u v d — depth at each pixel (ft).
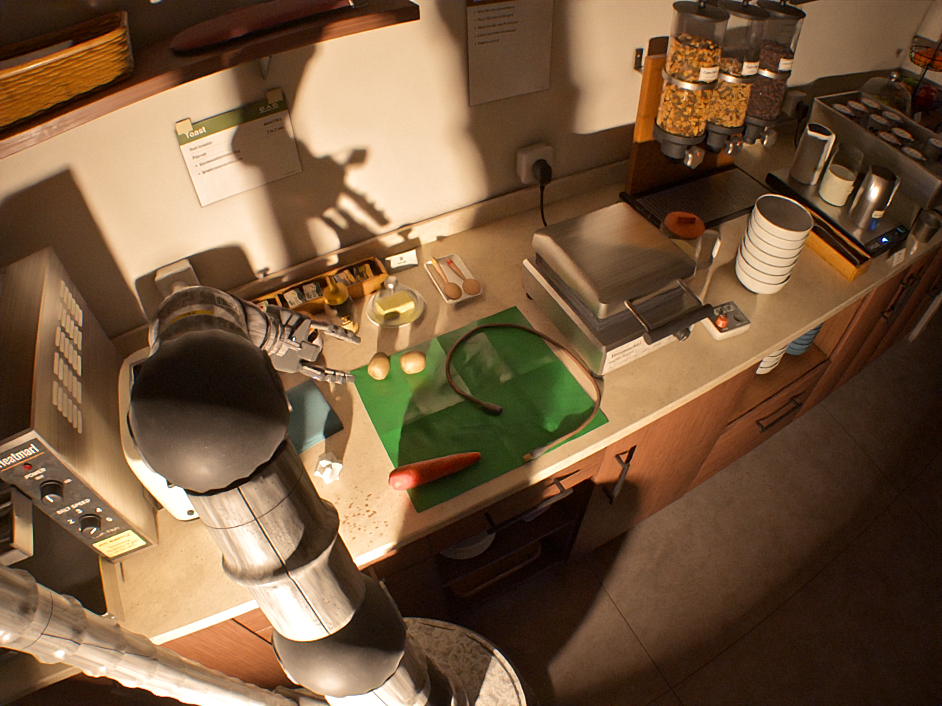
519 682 2.488
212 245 3.529
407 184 3.970
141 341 3.665
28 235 2.749
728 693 4.524
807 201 4.533
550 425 3.252
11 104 1.836
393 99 3.443
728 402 4.184
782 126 5.469
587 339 3.329
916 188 4.133
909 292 4.918
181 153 2.990
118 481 2.505
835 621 4.848
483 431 3.255
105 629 1.095
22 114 1.894
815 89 5.364
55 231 2.841
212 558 2.745
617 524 5.067
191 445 0.994
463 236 4.430
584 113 4.244
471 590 4.936
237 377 1.055
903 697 4.255
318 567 1.227
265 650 3.373
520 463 3.108
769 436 5.956
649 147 4.369
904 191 4.264
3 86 1.765
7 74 1.741
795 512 5.736
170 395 0.989
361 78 3.236
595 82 4.068
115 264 3.226
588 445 3.175
